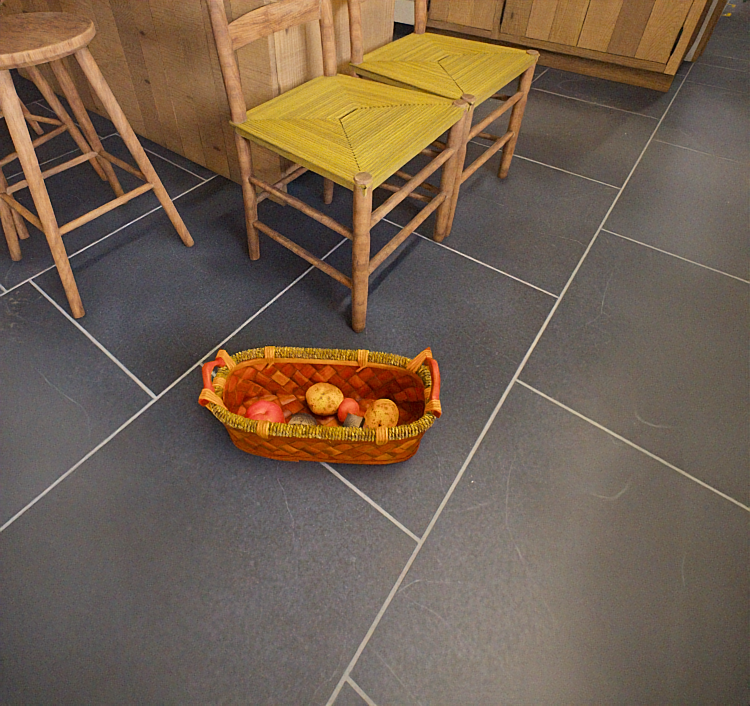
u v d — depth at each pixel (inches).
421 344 45.59
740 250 55.55
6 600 30.34
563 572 31.21
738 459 36.79
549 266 53.80
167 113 70.26
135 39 65.81
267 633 28.94
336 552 32.23
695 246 56.19
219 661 27.97
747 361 43.71
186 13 56.14
